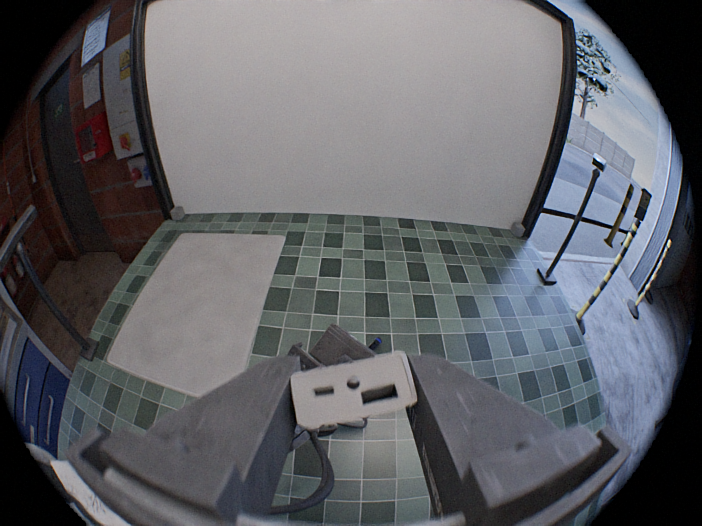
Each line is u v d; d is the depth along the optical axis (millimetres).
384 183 757
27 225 212
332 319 551
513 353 475
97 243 1845
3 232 679
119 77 706
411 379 88
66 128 985
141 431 325
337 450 355
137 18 294
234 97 584
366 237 756
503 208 770
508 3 293
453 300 590
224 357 470
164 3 308
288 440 81
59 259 1809
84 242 1832
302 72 543
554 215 2639
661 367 724
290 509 111
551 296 591
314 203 818
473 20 380
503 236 790
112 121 873
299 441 210
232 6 384
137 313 526
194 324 521
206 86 552
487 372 449
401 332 528
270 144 687
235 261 671
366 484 310
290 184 775
